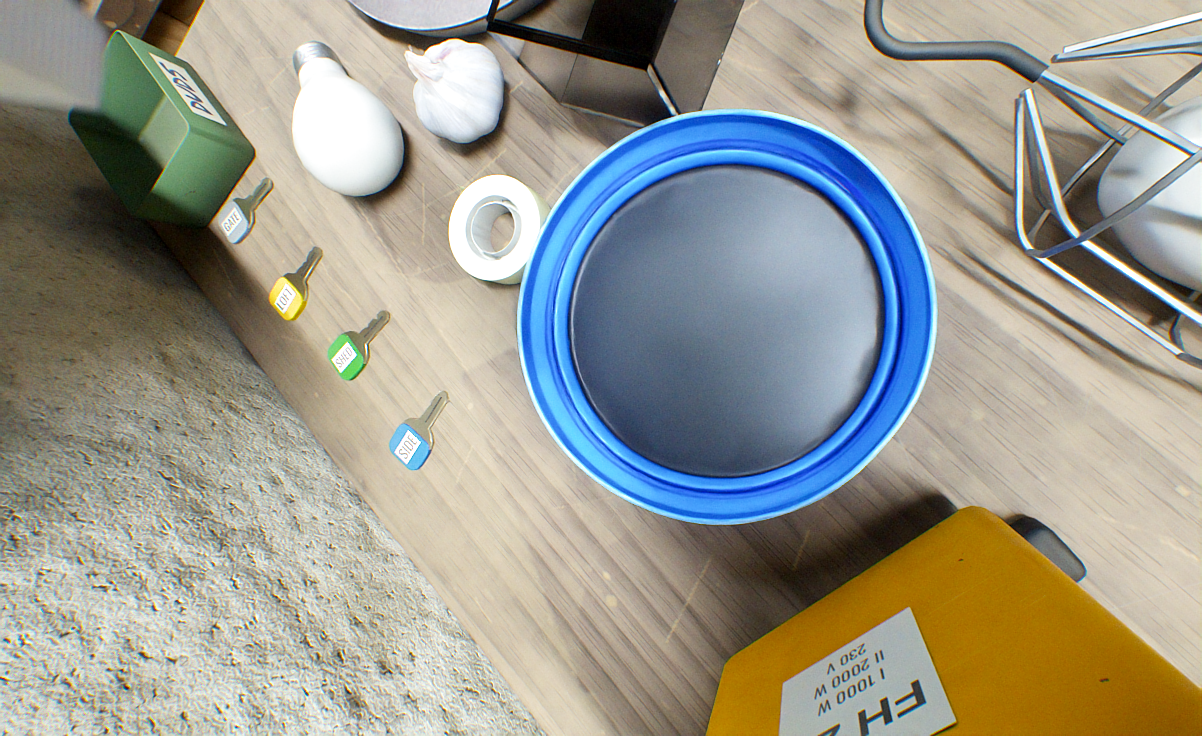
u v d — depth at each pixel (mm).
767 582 272
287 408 376
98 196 410
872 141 252
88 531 238
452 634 327
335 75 312
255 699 233
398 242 343
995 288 237
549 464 311
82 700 196
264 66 378
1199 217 165
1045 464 232
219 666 233
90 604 219
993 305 237
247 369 378
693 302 275
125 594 230
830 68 257
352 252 355
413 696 281
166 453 290
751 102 269
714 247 272
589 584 304
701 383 275
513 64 313
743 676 222
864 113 253
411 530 344
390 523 349
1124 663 107
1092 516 227
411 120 337
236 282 391
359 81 350
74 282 334
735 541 276
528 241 291
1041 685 116
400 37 339
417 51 335
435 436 336
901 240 232
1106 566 226
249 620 255
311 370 369
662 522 289
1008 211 235
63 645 204
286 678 247
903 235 230
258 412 355
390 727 262
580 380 300
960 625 153
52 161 404
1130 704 99
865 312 252
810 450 260
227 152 365
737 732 186
